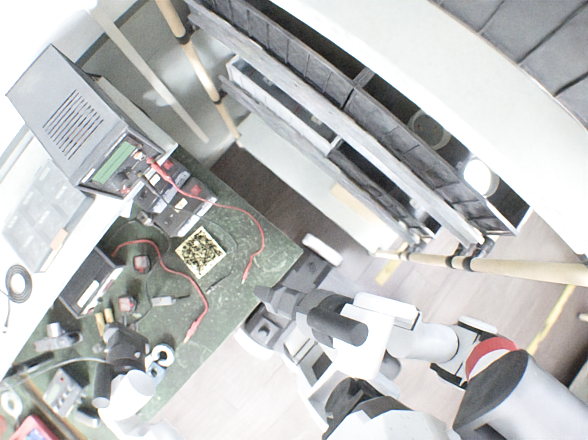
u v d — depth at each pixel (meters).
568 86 0.253
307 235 1.527
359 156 1.054
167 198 0.886
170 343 0.865
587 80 0.234
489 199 0.662
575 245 0.291
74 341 0.824
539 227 1.647
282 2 0.326
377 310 0.450
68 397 0.794
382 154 0.671
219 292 0.885
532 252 1.629
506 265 0.502
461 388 0.512
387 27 0.292
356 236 1.468
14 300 0.564
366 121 0.639
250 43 0.651
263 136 1.529
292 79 0.649
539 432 0.256
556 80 0.262
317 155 1.034
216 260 0.889
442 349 0.517
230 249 0.900
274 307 0.586
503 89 0.284
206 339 0.867
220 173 1.692
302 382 0.773
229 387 1.549
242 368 1.562
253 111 1.104
